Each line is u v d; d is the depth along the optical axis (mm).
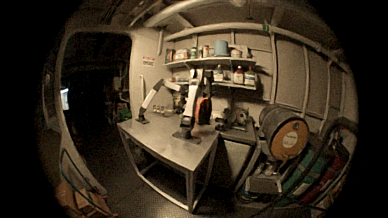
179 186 1024
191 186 401
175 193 908
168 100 1554
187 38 1159
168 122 844
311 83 507
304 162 379
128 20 475
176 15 607
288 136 440
